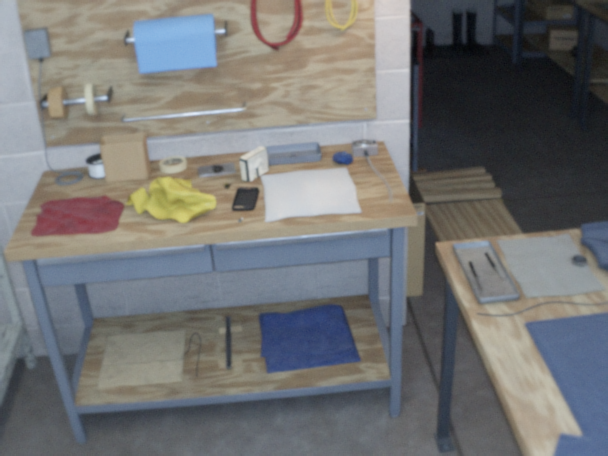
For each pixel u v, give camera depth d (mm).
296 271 3156
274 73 2697
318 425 2830
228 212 2444
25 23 2512
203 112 2677
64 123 2710
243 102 2740
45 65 2595
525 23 6331
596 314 1992
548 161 4738
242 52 2647
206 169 2717
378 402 2924
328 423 2837
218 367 2818
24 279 3055
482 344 1924
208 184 2630
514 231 3948
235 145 2853
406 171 2974
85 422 2884
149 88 2679
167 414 2914
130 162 2650
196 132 2781
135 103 2701
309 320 2997
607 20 4483
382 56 2732
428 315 3400
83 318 3077
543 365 1836
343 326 2957
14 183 2838
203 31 2454
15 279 3051
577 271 2186
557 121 5312
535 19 6380
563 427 1645
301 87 2733
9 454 2732
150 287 3130
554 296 2087
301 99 2756
